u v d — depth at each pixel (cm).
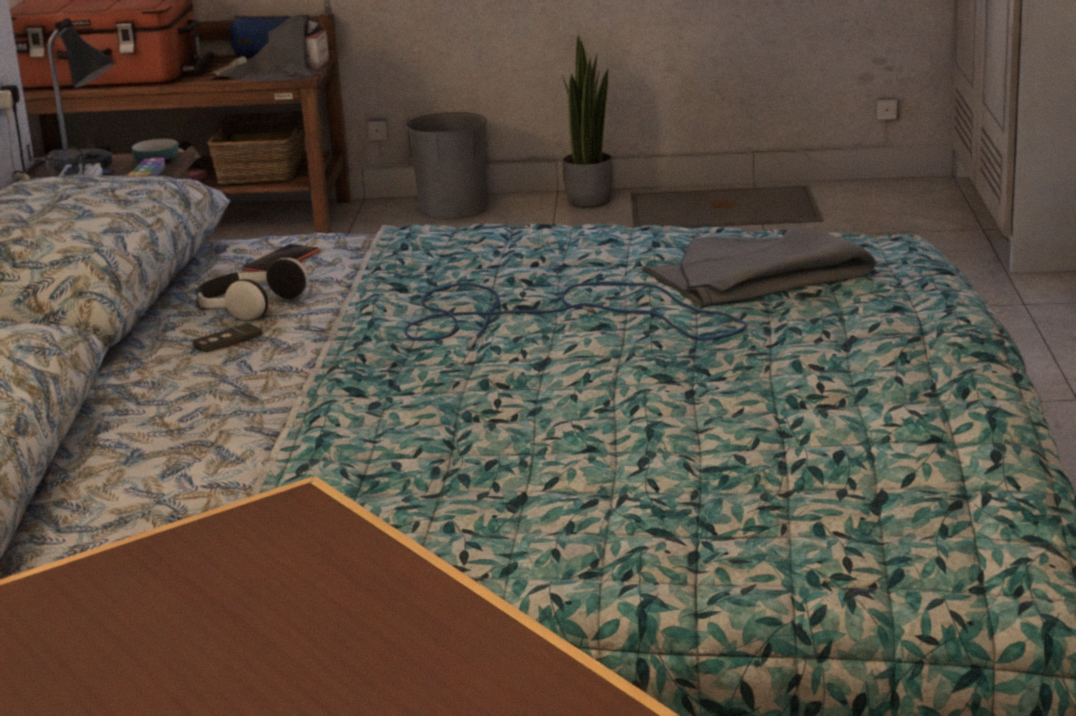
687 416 276.5
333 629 181.3
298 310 332.1
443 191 548.7
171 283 349.6
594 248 353.3
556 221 544.5
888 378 279.9
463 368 299.9
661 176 570.3
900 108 559.6
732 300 319.0
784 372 287.0
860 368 285.2
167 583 192.0
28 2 539.5
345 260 357.1
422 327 319.3
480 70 561.8
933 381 279.5
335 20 558.4
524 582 233.3
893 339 291.9
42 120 568.7
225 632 181.9
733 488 255.3
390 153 573.0
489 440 272.0
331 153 574.0
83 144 576.9
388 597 186.6
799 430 268.3
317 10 557.5
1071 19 456.7
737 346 298.6
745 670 224.3
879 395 276.2
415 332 317.5
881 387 277.9
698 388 284.9
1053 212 475.2
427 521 250.4
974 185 554.5
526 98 564.3
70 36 396.4
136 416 291.0
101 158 406.2
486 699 168.0
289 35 529.3
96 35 518.9
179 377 304.8
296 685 172.0
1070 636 224.7
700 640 225.3
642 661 224.9
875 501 250.8
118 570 195.3
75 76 395.6
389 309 327.3
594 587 232.4
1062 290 467.9
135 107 525.3
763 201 550.4
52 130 569.7
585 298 325.5
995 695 224.8
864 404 275.1
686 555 238.9
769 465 259.7
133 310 316.0
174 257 340.1
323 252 361.8
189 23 539.4
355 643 178.5
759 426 270.4
